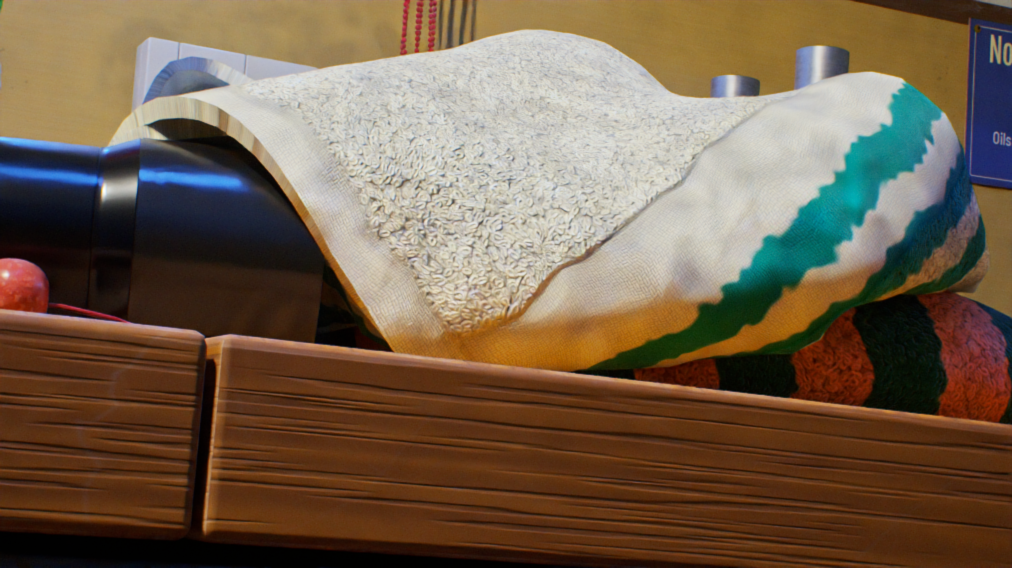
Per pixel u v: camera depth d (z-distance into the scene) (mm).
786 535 308
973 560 323
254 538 270
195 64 519
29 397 257
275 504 271
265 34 1378
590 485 293
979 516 324
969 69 1648
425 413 282
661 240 368
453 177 363
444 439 283
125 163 352
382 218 354
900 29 1623
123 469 262
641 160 382
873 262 384
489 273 356
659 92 423
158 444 264
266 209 352
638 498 296
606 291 362
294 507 272
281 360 273
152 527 264
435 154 365
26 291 307
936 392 414
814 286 378
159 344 265
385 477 279
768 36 1565
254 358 271
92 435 261
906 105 405
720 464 303
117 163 352
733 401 305
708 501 302
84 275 346
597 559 293
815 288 379
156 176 350
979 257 425
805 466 310
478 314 355
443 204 359
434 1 1356
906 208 392
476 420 285
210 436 269
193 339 268
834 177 385
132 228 345
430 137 368
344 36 1405
